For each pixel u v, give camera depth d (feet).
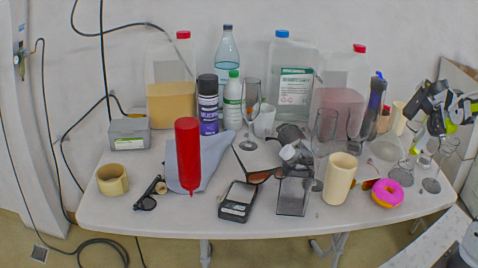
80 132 4.183
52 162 4.425
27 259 3.812
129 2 3.355
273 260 4.803
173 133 3.365
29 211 4.355
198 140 2.172
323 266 4.638
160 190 2.475
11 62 2.984
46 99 3.873
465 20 3.458
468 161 3.256
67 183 4.647
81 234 4.903
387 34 3.691
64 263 4.124
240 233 2.160
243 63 3.844
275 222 2.251
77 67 3.698
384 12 3.533
